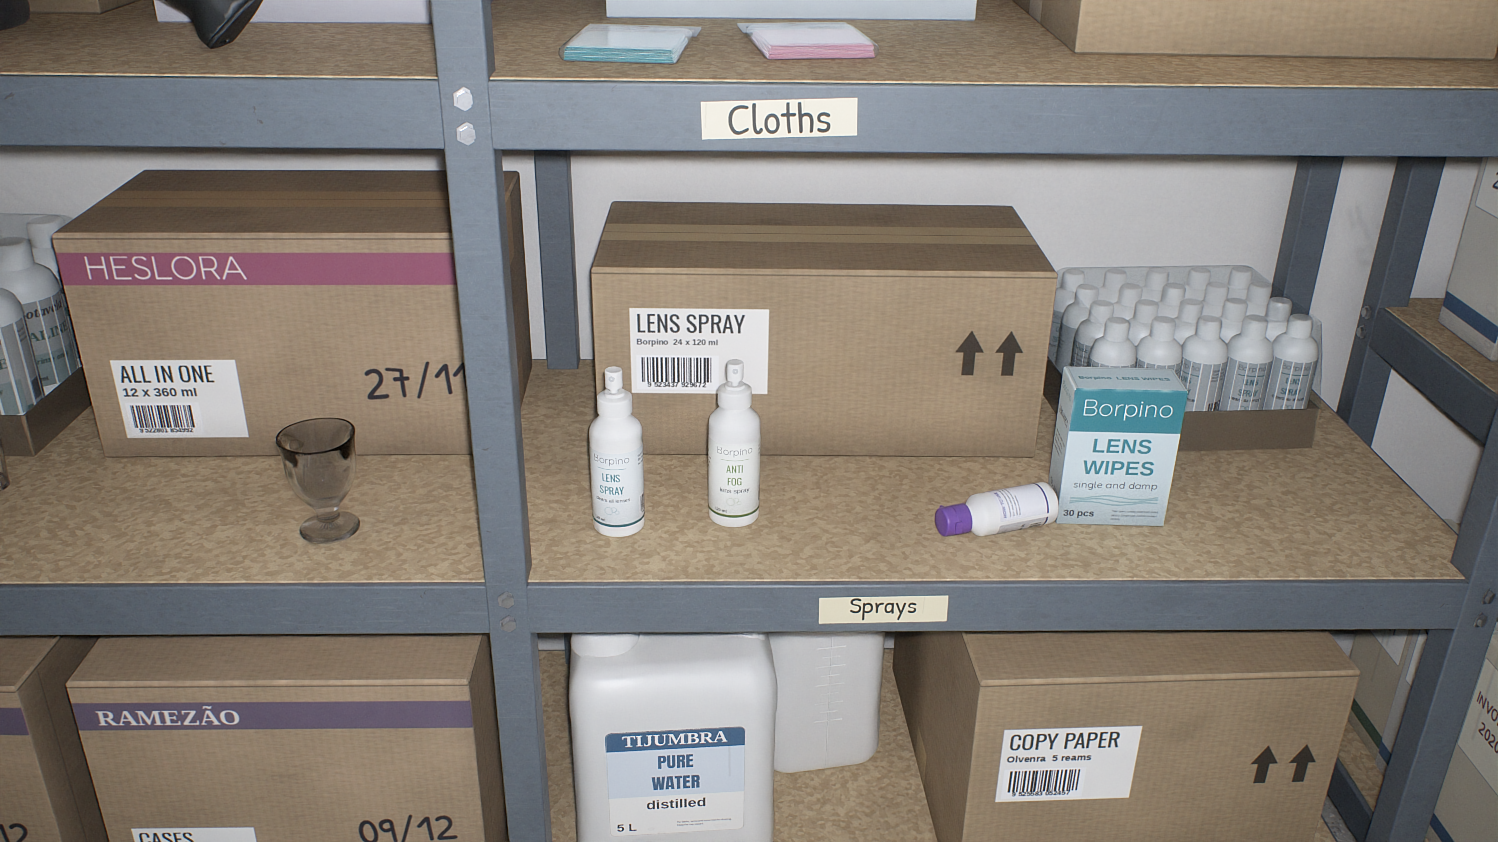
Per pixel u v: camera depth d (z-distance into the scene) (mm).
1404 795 1090
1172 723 1099
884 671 1497
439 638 1109
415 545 1020
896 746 1380
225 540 1022
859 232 1181
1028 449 1165
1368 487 1130
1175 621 1003
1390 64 894
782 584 979
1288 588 992
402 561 998
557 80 807
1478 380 1148
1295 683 1088
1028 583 985
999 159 1281
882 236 1172
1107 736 1101
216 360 1105
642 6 1022
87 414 1221
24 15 945
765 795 1186
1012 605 992
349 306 1089
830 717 1311
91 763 1084
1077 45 906
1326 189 1270
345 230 1068
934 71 847
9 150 1249
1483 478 977
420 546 1018
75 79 795
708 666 1127
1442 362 1194
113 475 1115
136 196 1146
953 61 880
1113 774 1121
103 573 977
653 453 1162
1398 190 1269
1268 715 1102
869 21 1029
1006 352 1121
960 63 874
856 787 1322
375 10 978
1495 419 962
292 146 818
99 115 805
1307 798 1148
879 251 1133
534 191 1282
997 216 1233
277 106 806
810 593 981
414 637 1110
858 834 1262
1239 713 1099
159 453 1142
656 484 1115
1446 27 898
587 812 1173
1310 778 1137
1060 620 999
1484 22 897
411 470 1131
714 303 1098
